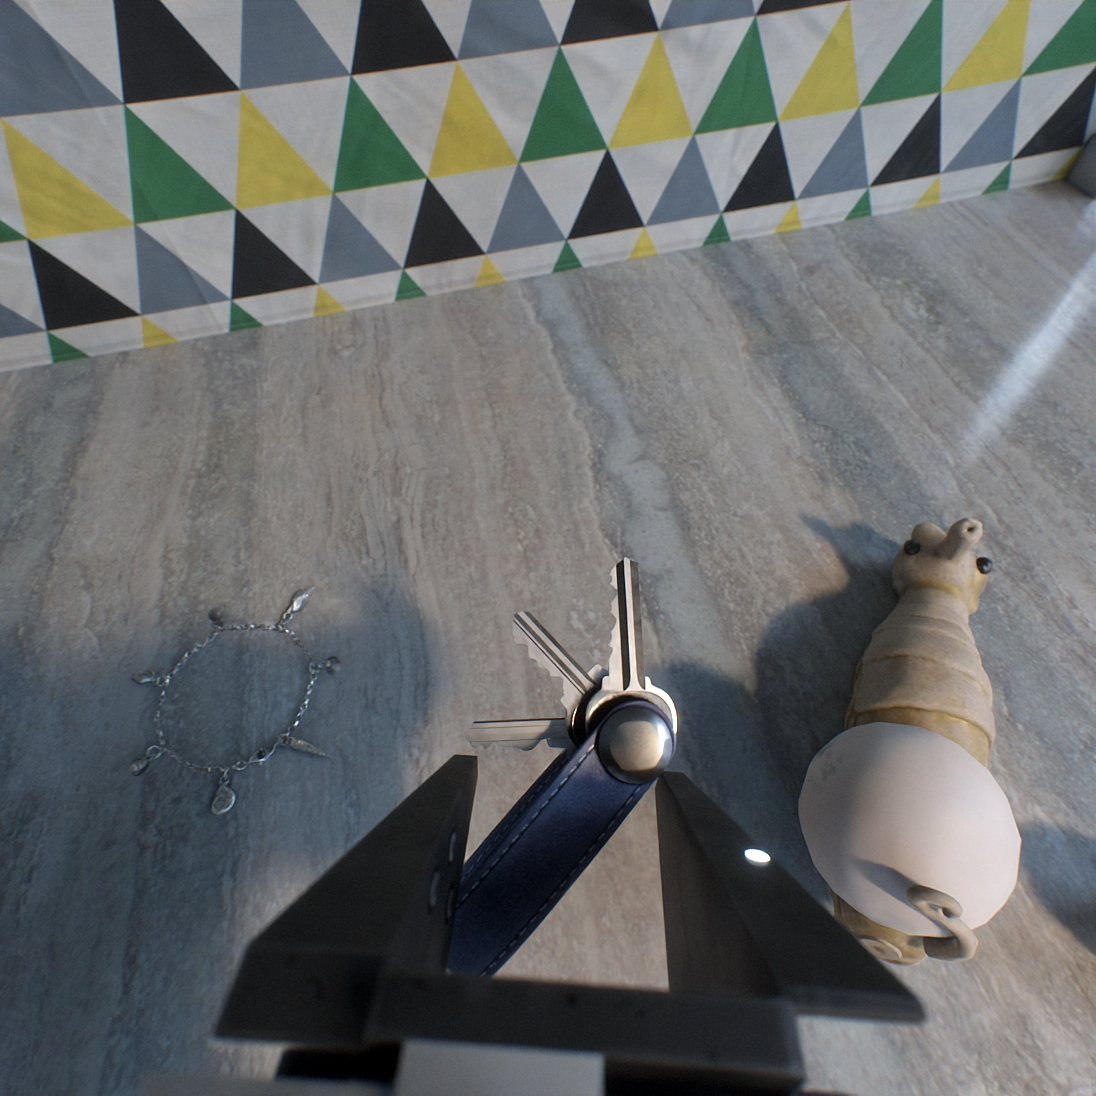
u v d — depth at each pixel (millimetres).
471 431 418
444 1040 74
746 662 321
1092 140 534
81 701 323
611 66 407
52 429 435
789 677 316
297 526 380
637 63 409
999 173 542
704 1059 74
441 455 408
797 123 465
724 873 117
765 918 102
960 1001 242
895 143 497
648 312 481
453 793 147
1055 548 351
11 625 349
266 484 400
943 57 454
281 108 382
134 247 424
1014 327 456
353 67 375
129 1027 247
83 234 411
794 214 525
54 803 295
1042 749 292
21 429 436
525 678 321
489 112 411
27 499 400
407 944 96
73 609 353
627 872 270
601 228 494
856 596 339
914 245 517
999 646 320
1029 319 460
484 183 445
